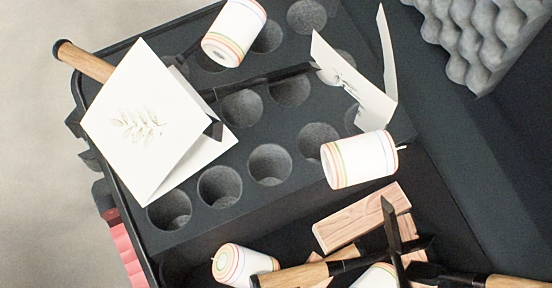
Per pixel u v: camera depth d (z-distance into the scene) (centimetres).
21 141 91.8
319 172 72.6
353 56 77.5
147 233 70.2
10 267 85.8
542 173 70.1
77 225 87.8
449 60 73.5
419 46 75.3
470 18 66.1
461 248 76.1
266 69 76.8
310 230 87.1
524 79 66.2
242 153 73.3
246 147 73.5
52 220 88.0
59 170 90.4
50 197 89.1
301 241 86.6
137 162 66.9
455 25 71.0
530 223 68.3
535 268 66.7
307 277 76.2
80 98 75.1
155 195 67.9
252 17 74.3
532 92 65.7
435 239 83.9
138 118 66.5
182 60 76.4
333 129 74.5
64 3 99.4
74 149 91.5
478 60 68.8
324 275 76.8
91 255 86.5
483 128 72.2
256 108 80.2
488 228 68.4
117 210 75.1
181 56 76.3
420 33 76.1
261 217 76.4
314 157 86.5
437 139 71.8
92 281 85.3
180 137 64.0
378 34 75.9
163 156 65.0
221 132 68.9
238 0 74.6
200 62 81.4
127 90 67.1
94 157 73.2
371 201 85.6
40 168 90.5
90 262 86.1
